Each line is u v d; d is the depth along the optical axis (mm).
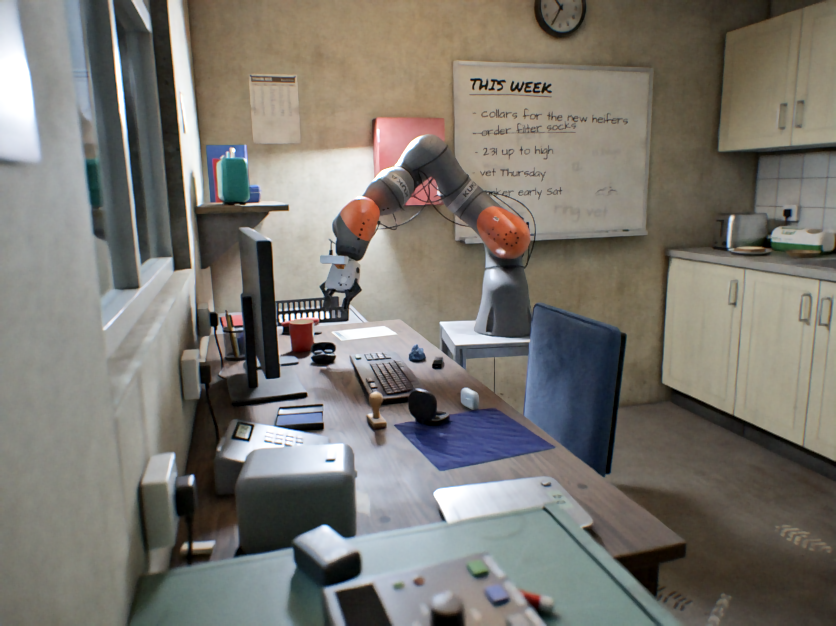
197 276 1938
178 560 907
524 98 3072
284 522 883
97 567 512
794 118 2895
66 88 529
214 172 2558
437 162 2179
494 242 2220
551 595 628
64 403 456
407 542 727
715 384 3184
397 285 3077
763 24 3071
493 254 2304
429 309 3146
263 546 887
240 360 1967
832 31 2726
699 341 3273
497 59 3014
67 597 429
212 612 613
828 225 3134
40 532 386
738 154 3494
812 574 2028
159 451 894
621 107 3227
